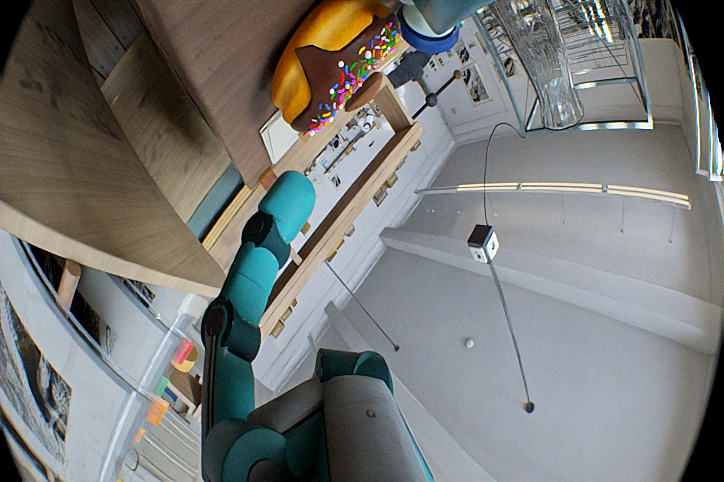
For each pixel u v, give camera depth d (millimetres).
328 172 5915
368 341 4681
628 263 1467
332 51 104
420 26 208
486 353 2716
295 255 771
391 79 1075
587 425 1169
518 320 2603
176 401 2606
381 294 5386
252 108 163
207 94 90
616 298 1338
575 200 2672
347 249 6347
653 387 600
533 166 3920
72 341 87
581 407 1335
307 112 126
